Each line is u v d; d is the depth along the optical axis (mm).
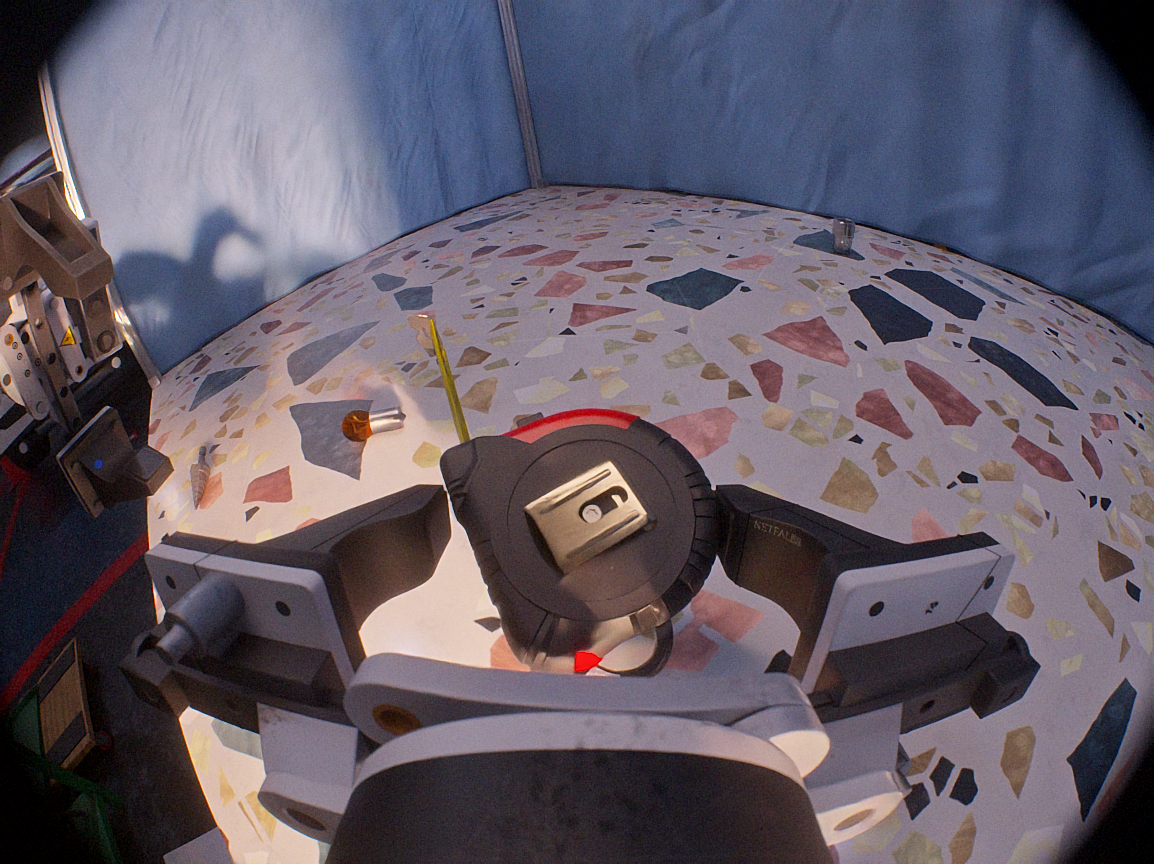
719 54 523
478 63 707
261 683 55
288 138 537
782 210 604
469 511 122
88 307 159
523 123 822
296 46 455
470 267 546
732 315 365
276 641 61
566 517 115
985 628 57
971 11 239
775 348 320
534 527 115
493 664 175
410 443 294
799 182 567
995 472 199
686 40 530
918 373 277
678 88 603
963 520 183
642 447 127
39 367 114
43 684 631
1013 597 144
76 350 137
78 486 137
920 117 384
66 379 128
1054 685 104
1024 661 51
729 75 539
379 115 635
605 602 108
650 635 177
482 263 550
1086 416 209
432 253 631
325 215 643
